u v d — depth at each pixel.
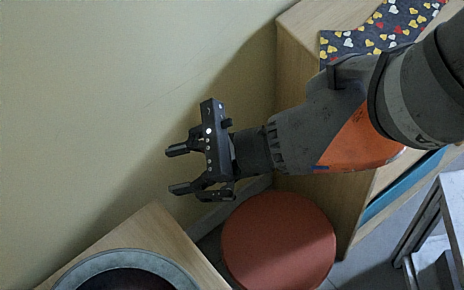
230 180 1.052
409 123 0.820
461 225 1.293
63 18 0.889
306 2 1.258
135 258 1.275
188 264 1.315
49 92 0.985
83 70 1.002
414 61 0.802
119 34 0.997
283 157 1.011
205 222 1.826
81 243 1.433
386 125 0.855
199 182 1.063
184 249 1.329
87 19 0.923
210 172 0.980
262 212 1.607
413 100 0.799
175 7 1.041
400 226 1.893
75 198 1.272
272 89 1.513
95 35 0.961
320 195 1.662
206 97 1.330
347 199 1.525
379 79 0.856
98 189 1.308
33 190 1.150
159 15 1.029
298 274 1.538
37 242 1.296
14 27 0.838
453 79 0.757
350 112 0.969
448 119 0.784
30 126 1.013
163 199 1.555
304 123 0.999
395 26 1.220
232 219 1.602
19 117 0.979
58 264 1.432
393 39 1.207
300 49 1.251
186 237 1.341
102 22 0.950
